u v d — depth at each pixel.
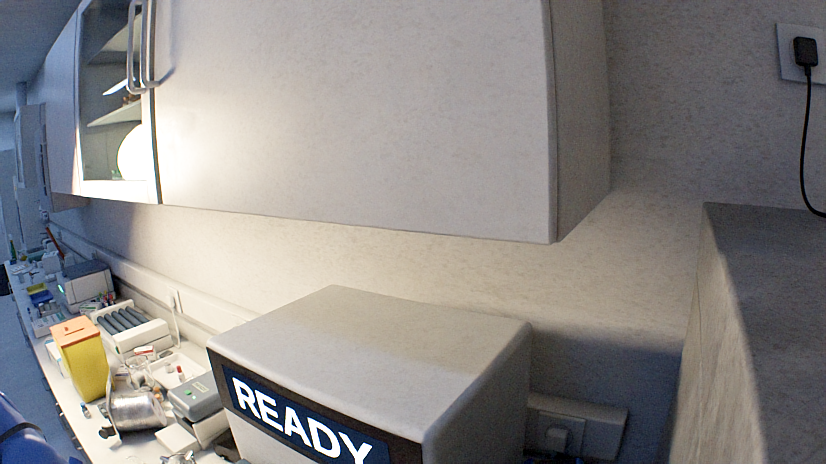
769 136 0.476
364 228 0.888
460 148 0.375
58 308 1.600
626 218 0.619
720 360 0.224
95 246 1.972
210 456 0.852
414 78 0.384
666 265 0.598
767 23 0.437
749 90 0.479
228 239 1.170
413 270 0.845
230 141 0.546
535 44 0.322
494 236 0.376
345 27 0.412
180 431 0.883
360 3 0.397
